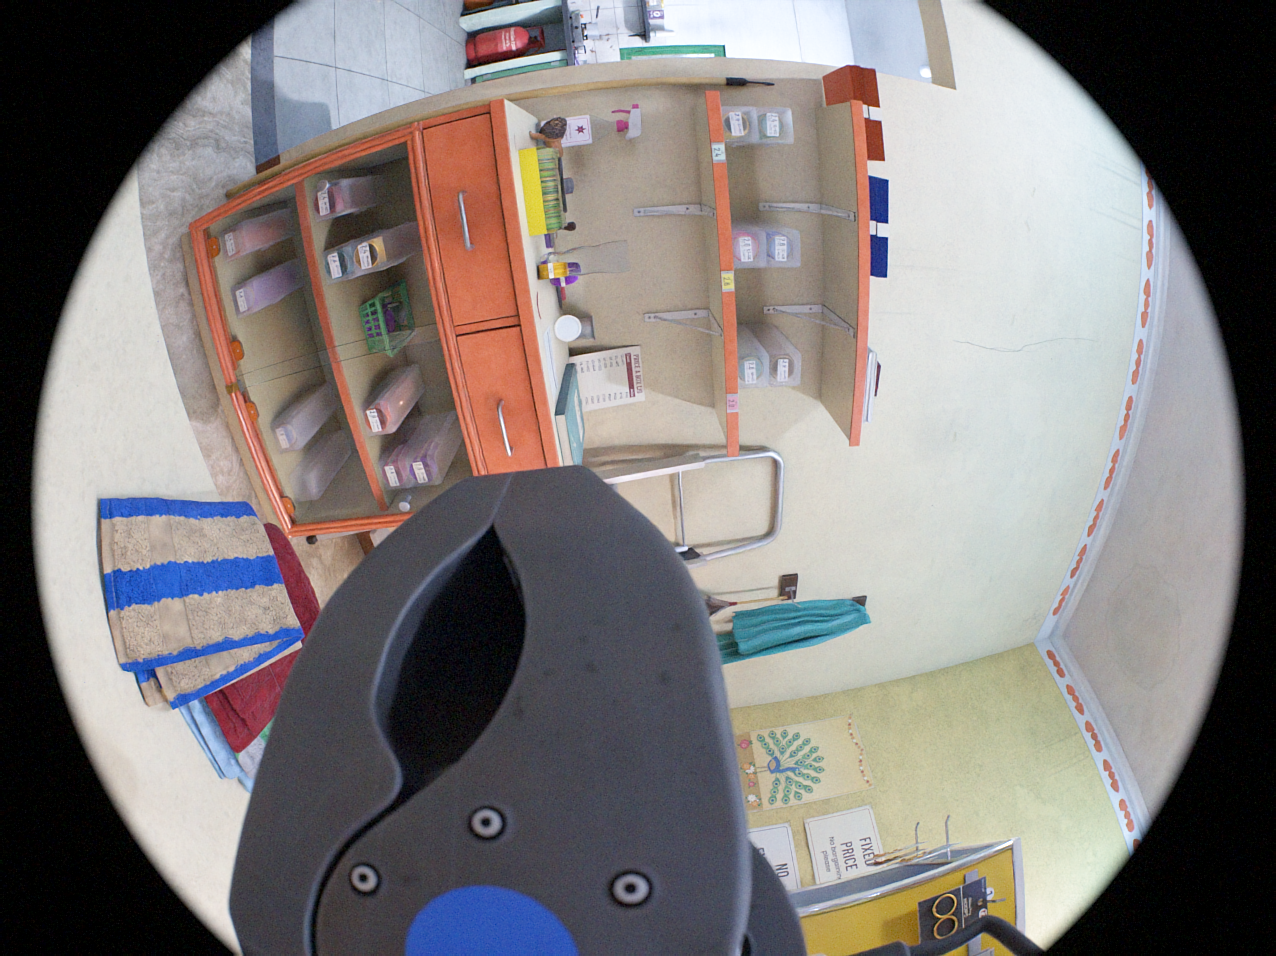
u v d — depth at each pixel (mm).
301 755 56
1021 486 1844
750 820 1978
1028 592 2200
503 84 1085
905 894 474
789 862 1778
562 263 1065
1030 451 1754
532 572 83
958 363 1562
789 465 1763
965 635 2324
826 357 1518
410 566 87
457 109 1037
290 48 1037
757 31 3310
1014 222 1273
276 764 54
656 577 79
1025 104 1018
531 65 3085
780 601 2098
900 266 1393
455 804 52
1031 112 1030
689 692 62
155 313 235
